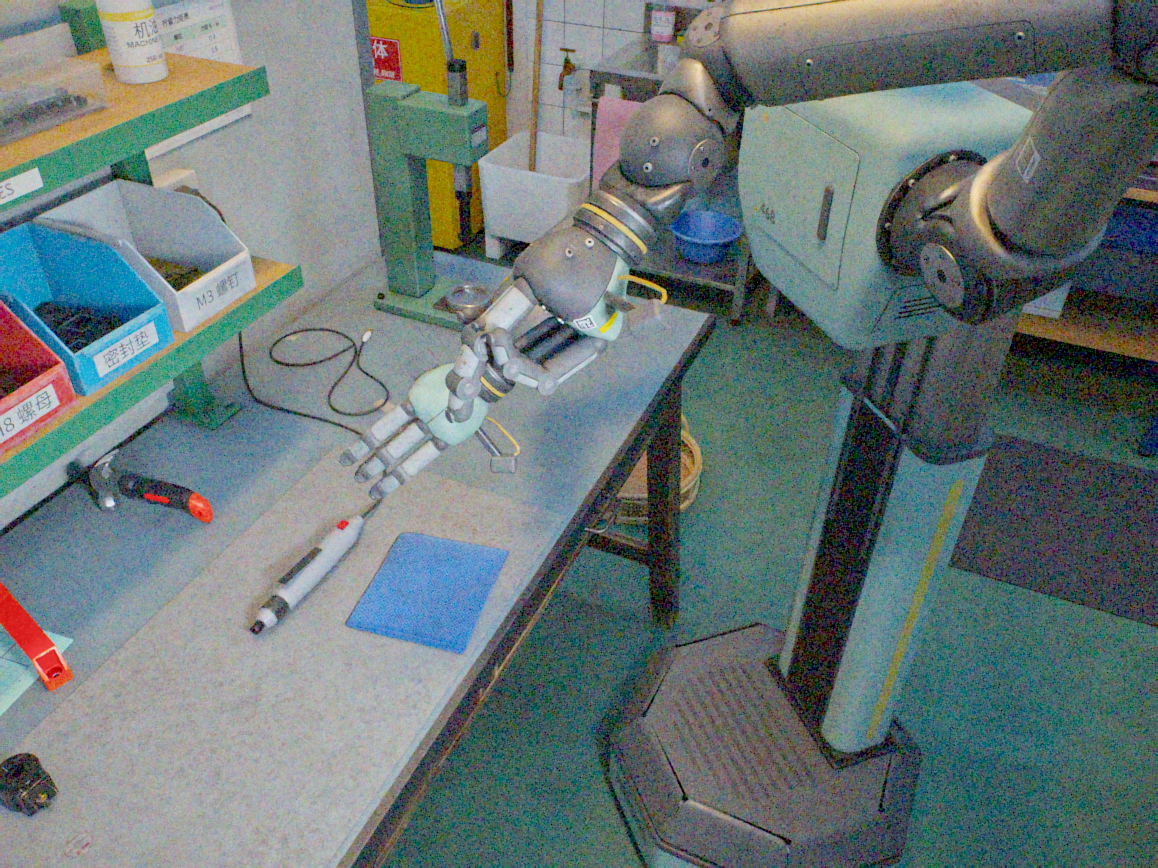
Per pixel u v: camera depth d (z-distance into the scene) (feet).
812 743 5.480
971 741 6.486
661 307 2.079
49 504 4.379
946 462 4.057
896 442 4.217
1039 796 6.161
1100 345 9.530
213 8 4.654
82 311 3.739
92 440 4.457
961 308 2.835
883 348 4.223
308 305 6.004
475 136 5.073
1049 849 5.873
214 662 3.660
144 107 3.286
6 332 3.259
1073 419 9.493
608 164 10.100
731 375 10.041
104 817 3.144
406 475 3.084
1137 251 8.056
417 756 3.358
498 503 4.417
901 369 4.129
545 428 4.895
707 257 10.913
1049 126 2.133
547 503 4.432
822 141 3.224
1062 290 9.722
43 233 3.655
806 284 3.565
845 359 10.321
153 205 4.003
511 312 2.183
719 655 5.983
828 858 5.065
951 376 3.866
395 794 3.239
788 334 10.722
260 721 3.450
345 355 5.422
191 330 3.741
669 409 5.887
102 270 3.617
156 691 3.549
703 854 5.145
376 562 4.101
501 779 6.206
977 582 7.682
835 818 5.112
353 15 5.657
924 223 2.861
